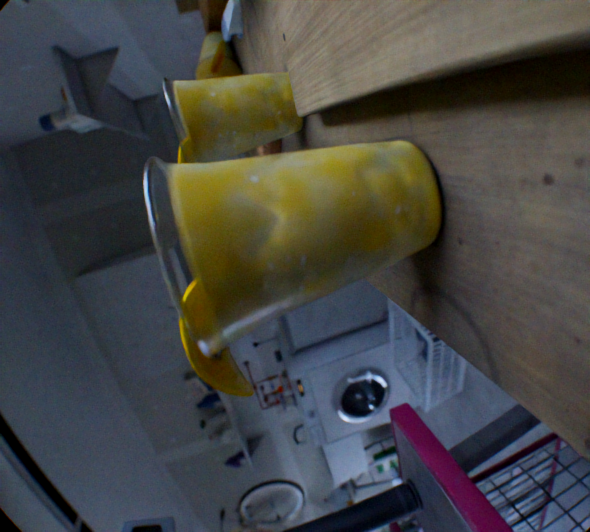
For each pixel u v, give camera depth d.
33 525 1.354
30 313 2.046
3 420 1.450
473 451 0.510
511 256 0.120
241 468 3.301
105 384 2.727
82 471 2.010
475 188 0.128
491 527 0.289
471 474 2.128
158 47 1.303
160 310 2.350
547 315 0.110
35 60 1.015
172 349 2.449
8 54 0.879
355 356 2.323
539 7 0.061
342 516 0.445
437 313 0.187
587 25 0.052
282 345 2.651
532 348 0.121
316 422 2.397
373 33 0.127
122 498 2.340
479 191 0.126
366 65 0.142
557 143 0.088
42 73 1.149
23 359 1.841
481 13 0.076
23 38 0.831
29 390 1.803
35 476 1.512
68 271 2.423
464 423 2.057
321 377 2.304
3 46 0.812
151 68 1.538
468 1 0.078
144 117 2.056
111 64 1.174
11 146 2.083
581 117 0.078
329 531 0.431
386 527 4.168
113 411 2.716
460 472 0.358
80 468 2.003
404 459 0.477
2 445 1.385
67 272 2.423
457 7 0.083
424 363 2.227
